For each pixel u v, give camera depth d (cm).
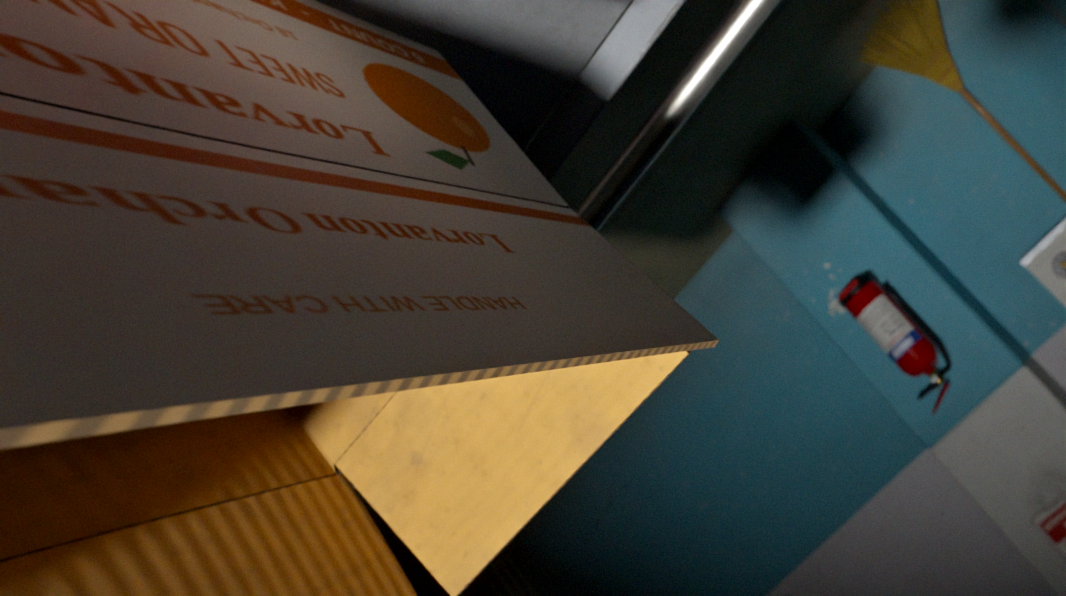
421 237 24.0
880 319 249.3
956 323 257.7
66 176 17.0
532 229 30.5
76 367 13.3
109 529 32.0
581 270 30.2
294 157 23.1
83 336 13.8
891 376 266.9
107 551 31.5
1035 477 252.0
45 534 31.1
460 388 37.9
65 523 31.5
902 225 280.9
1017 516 254.9
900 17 253.9
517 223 30.0
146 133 19.8
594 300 28.5
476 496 38.4
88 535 31.6
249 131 22.5
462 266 24.1
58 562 30.7
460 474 38.4
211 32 25.1
